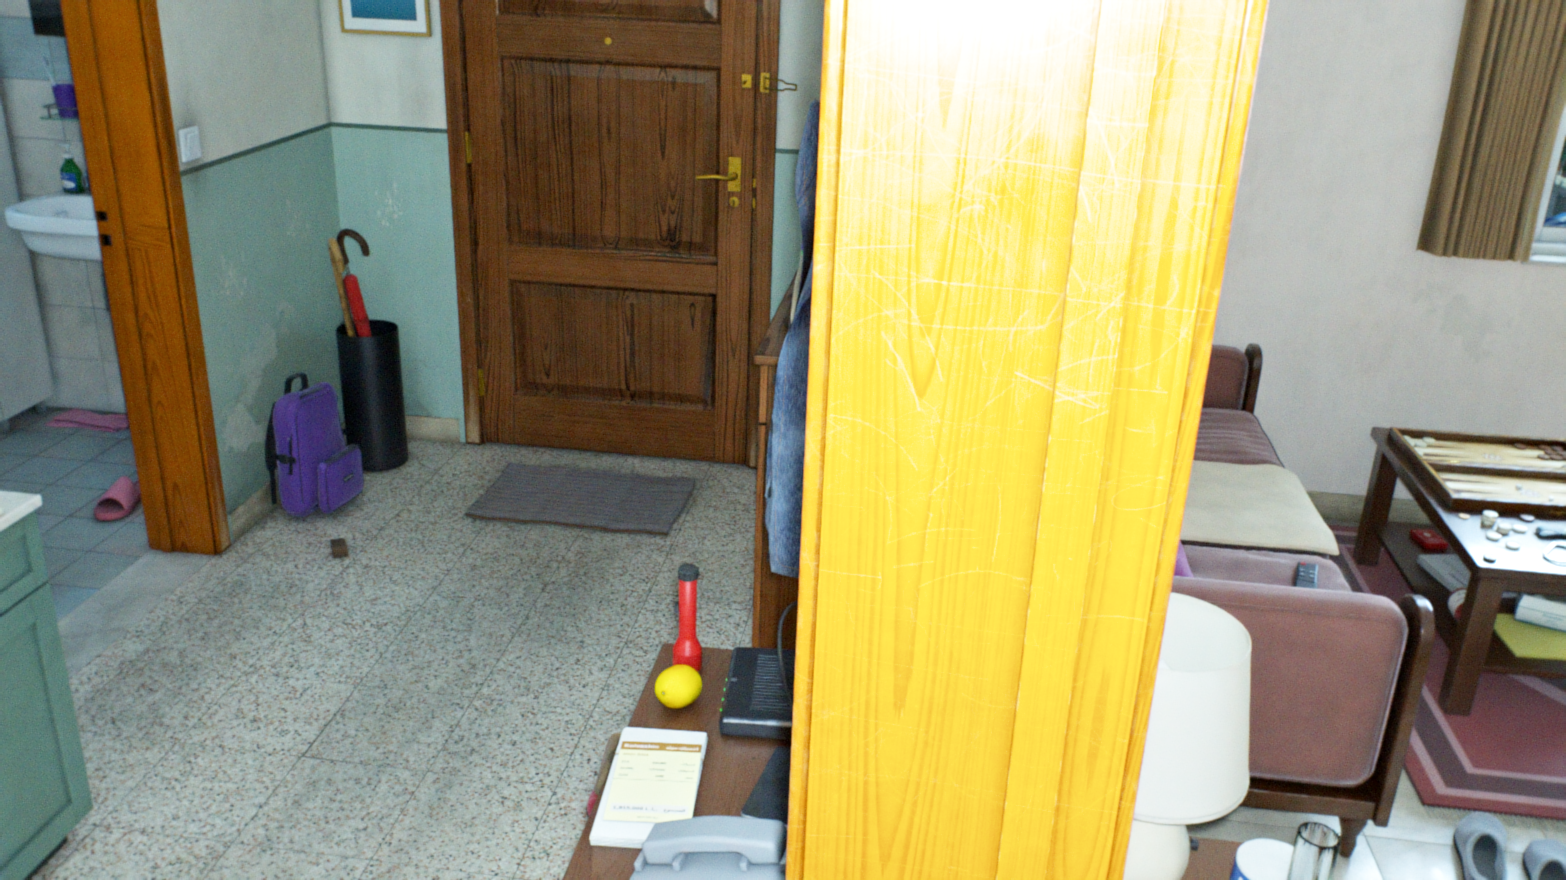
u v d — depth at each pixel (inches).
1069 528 30.11
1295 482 139.34
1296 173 157.40
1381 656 101.46
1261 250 161.27
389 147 171.51
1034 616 31.06
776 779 65.42
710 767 66.71
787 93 162.06
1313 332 164.08
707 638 138.81
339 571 149.60
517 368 181.05
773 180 165.74
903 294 29.03
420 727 122.25
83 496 165.38
